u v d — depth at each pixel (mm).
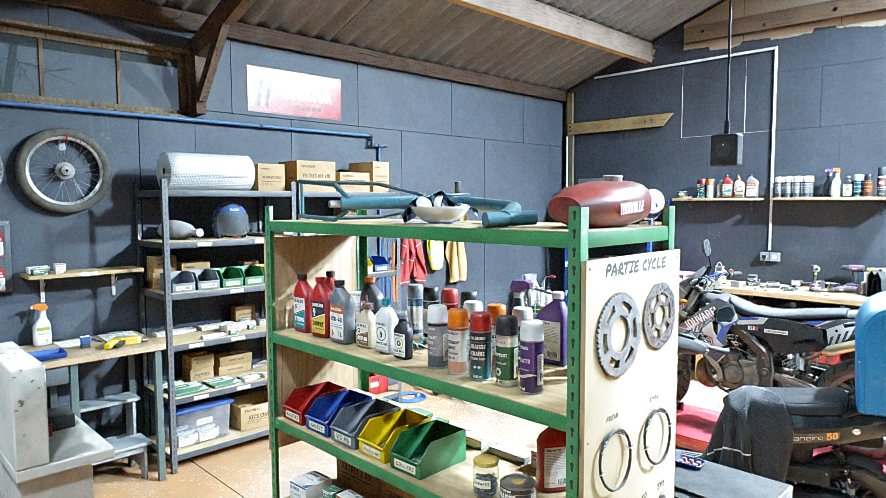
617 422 1622
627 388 1650
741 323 4201
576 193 1634
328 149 5481
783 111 6129
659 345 1754
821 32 5861
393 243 5573
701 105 6695
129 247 4364
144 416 4456
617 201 1651
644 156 7191
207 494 3846
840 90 5778
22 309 3936
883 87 5544
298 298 2560
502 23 5898
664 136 7007
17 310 3917
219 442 4368
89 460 2183
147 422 4487
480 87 6822
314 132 5372
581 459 1522
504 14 5244
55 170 3977
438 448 2058
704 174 6713
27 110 3902
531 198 7559
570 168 7865
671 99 6927
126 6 4218
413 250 6080
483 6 5054
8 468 2115
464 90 6648
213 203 4774
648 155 7156
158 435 4006
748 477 2239
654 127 7086
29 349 3836
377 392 5443
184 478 4071
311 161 4880
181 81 4638
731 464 3144
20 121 3879
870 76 5608
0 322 3858
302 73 5261
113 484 3989
